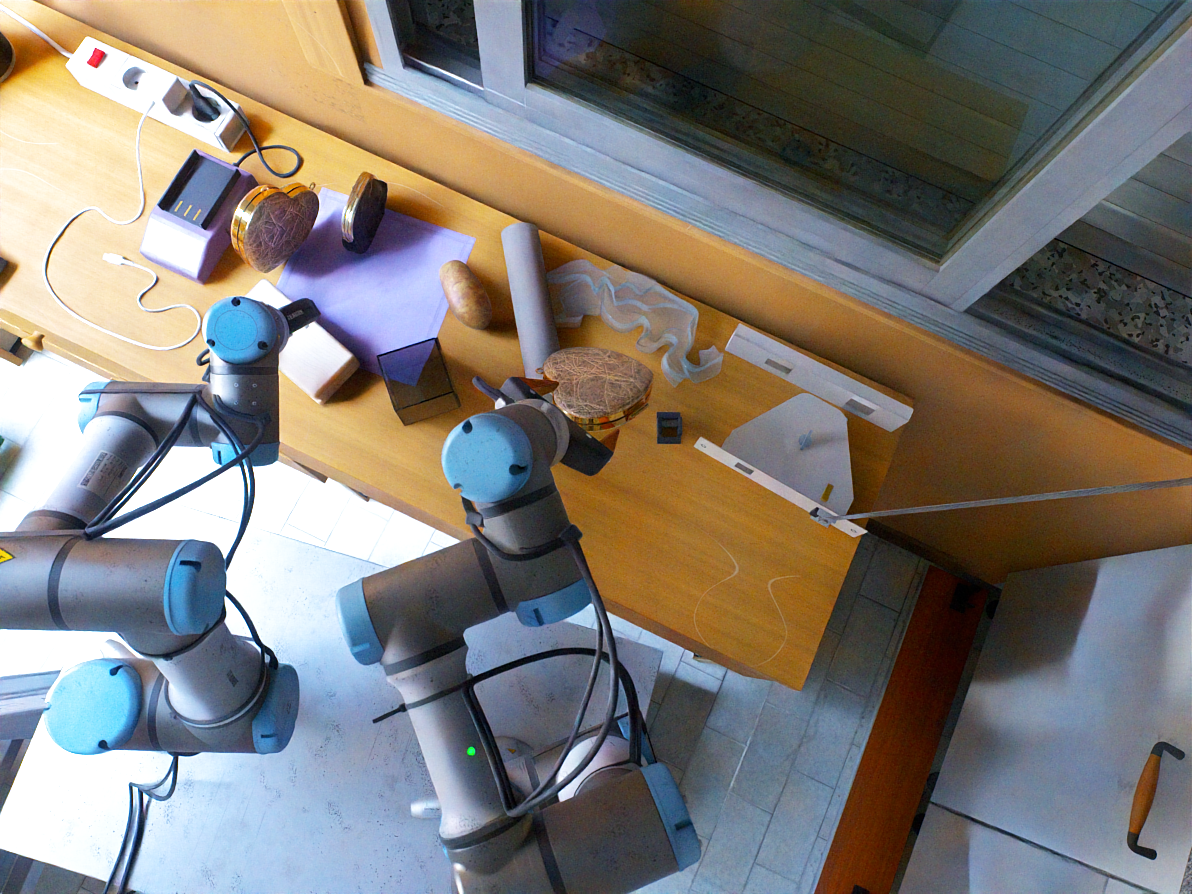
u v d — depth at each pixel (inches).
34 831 37.68
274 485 72.19
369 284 44.87
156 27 46.96
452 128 41.86
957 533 64.83
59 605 24.74
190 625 25.26
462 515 42.30
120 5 46.46
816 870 67.06
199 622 25.50
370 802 38.58
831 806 68.22
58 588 24.71
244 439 31.46
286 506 71.82
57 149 45.91
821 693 70.23
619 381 36.55
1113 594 52.74
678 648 70.55
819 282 40.44
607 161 38.93
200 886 37.47
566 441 27.70
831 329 44.37
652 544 42.39
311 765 38.83
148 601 24.79
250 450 27.49
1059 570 60.03
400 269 45.15
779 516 43.00
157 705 31.85
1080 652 53.33
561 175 41.35
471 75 40.33
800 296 42.68
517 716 39.72
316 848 38.03
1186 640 44.85
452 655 23.63
